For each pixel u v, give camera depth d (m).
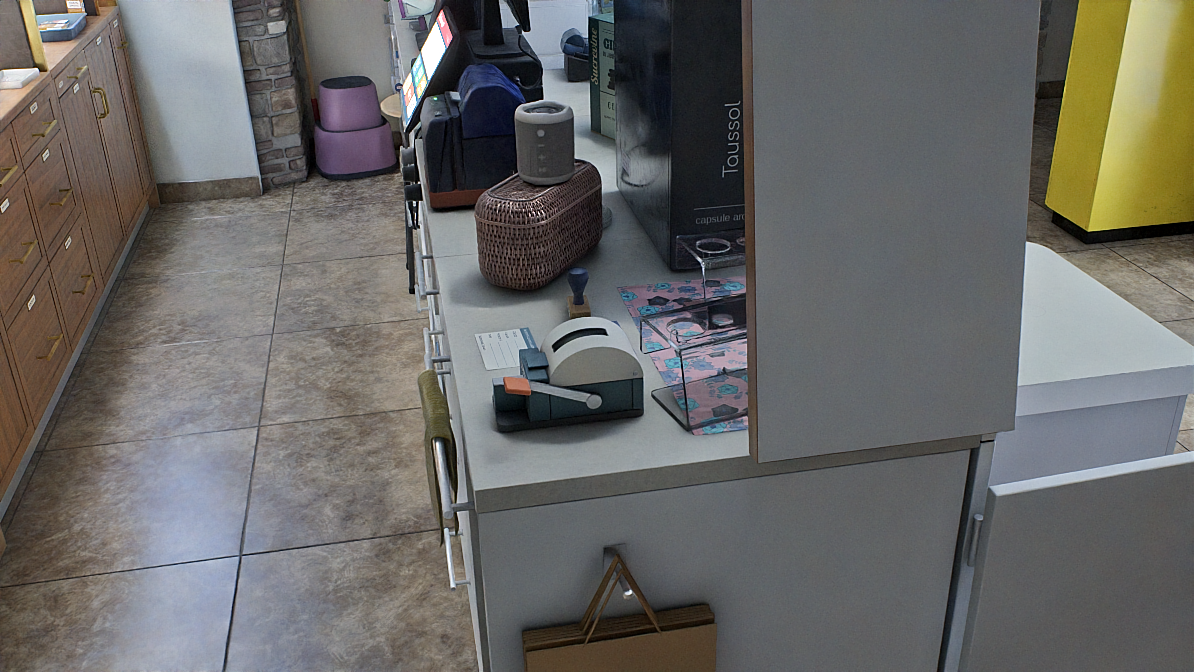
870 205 1.129
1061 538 1.329
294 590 2.610
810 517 1.279
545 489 1.193
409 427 3.251
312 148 5.579
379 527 2.821
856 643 1.383
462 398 1.350
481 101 1.856
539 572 1.241
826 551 1.307
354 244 4.536
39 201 3.339
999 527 1.296
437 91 2.043
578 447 1.246
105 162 4.148
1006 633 1.380
